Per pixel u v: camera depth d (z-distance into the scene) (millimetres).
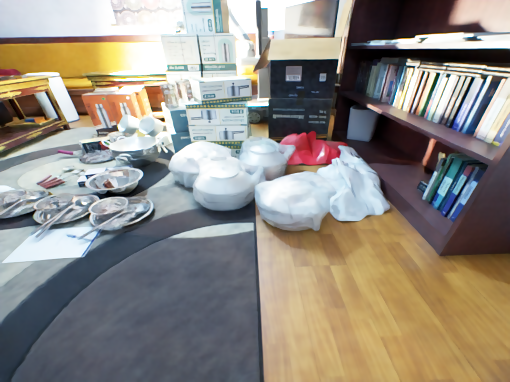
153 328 741
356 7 1665
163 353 679
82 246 1056
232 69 2196
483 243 949
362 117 1841
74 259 994
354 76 1924
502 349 680
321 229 1143
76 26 3350
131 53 3468
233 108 1611
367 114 1812
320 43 1514
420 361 657
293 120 1880
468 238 929
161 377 629
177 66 2161
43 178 1582
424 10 1468
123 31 3403
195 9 1982
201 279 896
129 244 1066
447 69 1037
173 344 699
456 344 693
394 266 943
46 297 841
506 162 732
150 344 700
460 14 1223
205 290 855
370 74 1707
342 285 872
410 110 1305
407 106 1322
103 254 1016
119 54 3470
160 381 621
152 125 2136
